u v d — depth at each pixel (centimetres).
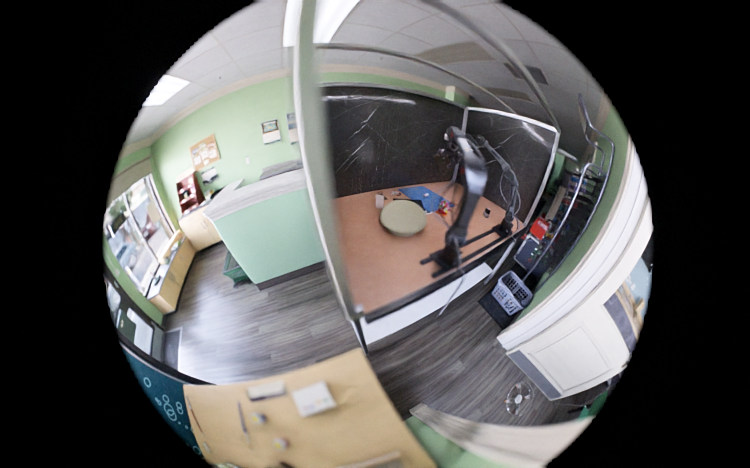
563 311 54.2
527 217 99.4
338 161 106.3
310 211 134.1
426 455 16.5
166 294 85.7
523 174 91.8
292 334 122.5
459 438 21.5
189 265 162.5
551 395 44.8
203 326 103.7
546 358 61.3
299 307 144.2
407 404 82.7
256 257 130.8
